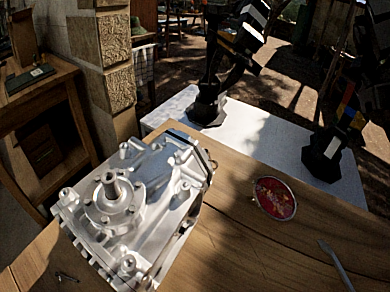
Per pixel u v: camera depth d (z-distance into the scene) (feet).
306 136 2.704
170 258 0.758
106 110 2.859
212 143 1.614
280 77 12.062
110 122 3.022
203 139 1.639
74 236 0.432
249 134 2.519
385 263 0.781
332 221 1.101
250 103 8.110
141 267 0.441
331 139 1.992
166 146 0.888
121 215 0.502
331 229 1.049
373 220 1.093
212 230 0.997
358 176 2.105
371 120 9.523
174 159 0.836
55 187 2.792
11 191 1.793
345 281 0.707
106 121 3.101
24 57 2.400
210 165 0.977
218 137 2.366
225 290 0.740
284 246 0.953
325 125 7.711
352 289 0.654
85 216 0.490
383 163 6.011
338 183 1.970
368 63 0.968
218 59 1.195
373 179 5.158
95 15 1.936
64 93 2.564
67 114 4.580
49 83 2.115
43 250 0.635
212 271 0.811
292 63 16.586
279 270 0.835
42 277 0.525
